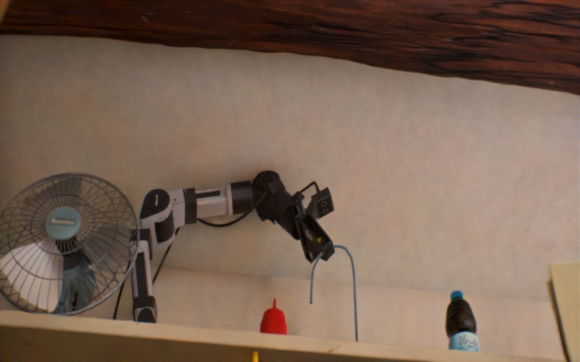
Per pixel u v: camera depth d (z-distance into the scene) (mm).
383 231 1765
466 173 1732
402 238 1772
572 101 1692
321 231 1539
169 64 1633
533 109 1694
